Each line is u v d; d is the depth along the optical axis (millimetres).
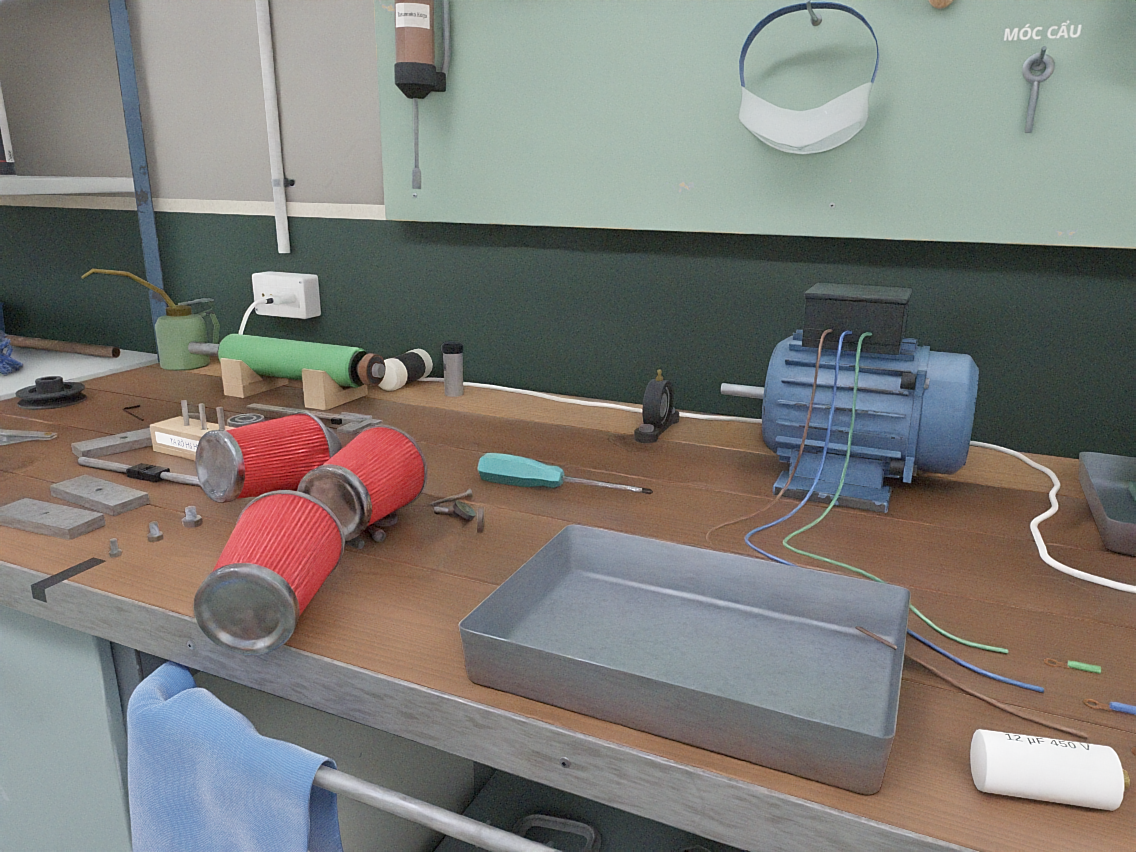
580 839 1361
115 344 1754
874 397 870
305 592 617
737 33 1060
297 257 1494
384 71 1282
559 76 1170
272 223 1497
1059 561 764
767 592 664
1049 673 593
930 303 1085
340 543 691
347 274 1459
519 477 919
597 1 1122
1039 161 963
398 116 1292
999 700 563
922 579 728
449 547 782
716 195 1124
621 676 516
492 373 1390
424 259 1386
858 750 464
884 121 1018
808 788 480
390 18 1254
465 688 570
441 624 650
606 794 526
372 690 589
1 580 750
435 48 1237
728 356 1215
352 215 1421
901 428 862
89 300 1752
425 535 807
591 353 1305
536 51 1175
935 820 457
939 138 999
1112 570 747
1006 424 1086
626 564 711
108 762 797
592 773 526
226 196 1525
